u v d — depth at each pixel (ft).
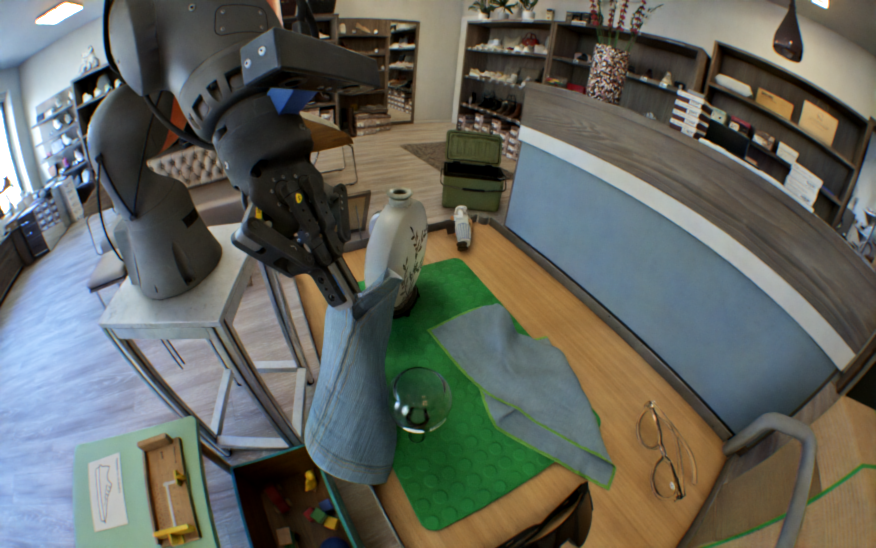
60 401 2.437
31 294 3.839
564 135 5.054
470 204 8.330
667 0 5.451
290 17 9.113
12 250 3.706
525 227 6.866
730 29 4.252
